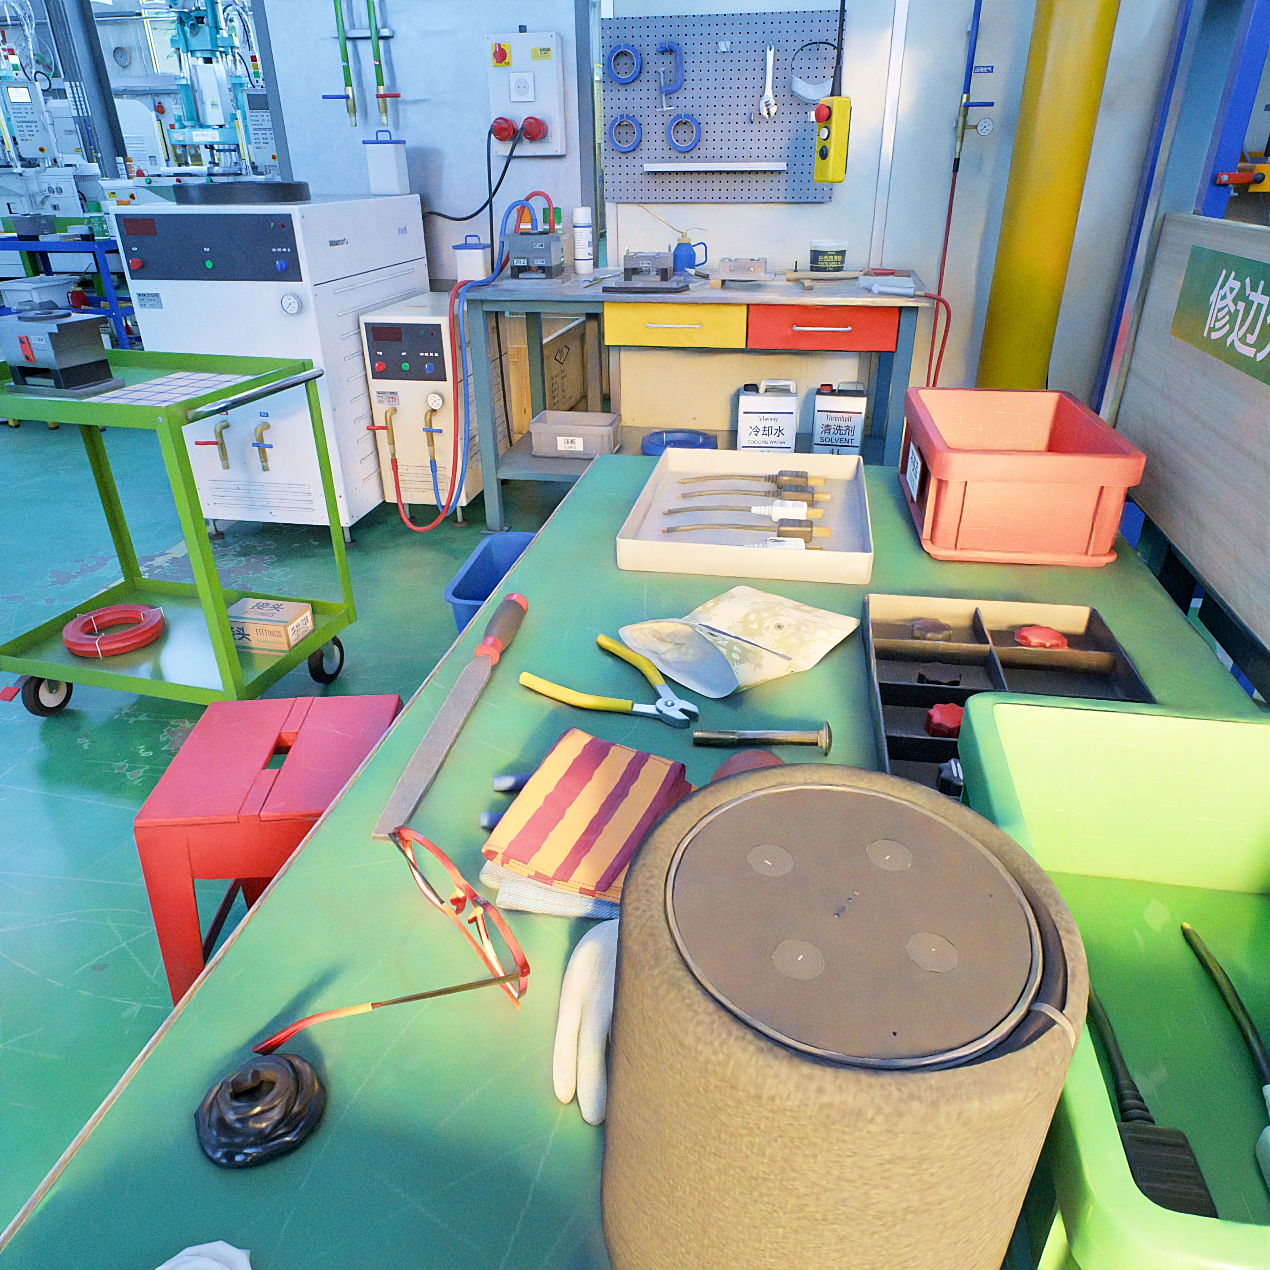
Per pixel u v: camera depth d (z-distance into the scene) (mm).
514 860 529
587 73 3135
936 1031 233
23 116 8035
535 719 704
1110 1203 258
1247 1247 247
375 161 3181
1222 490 850
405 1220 372
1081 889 522
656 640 807
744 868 281
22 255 5184
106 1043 1367
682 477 1219
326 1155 397
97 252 4510
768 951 254
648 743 674
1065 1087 291
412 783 622
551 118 3139
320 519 3027
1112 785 504
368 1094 423
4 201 8410
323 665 2251
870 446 3344
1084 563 950
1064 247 2770
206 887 1659
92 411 1664
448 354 2948
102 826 1814
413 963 491
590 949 472
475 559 1712
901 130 3059
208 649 2148
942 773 604
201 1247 354
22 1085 1306
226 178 7790
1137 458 886
